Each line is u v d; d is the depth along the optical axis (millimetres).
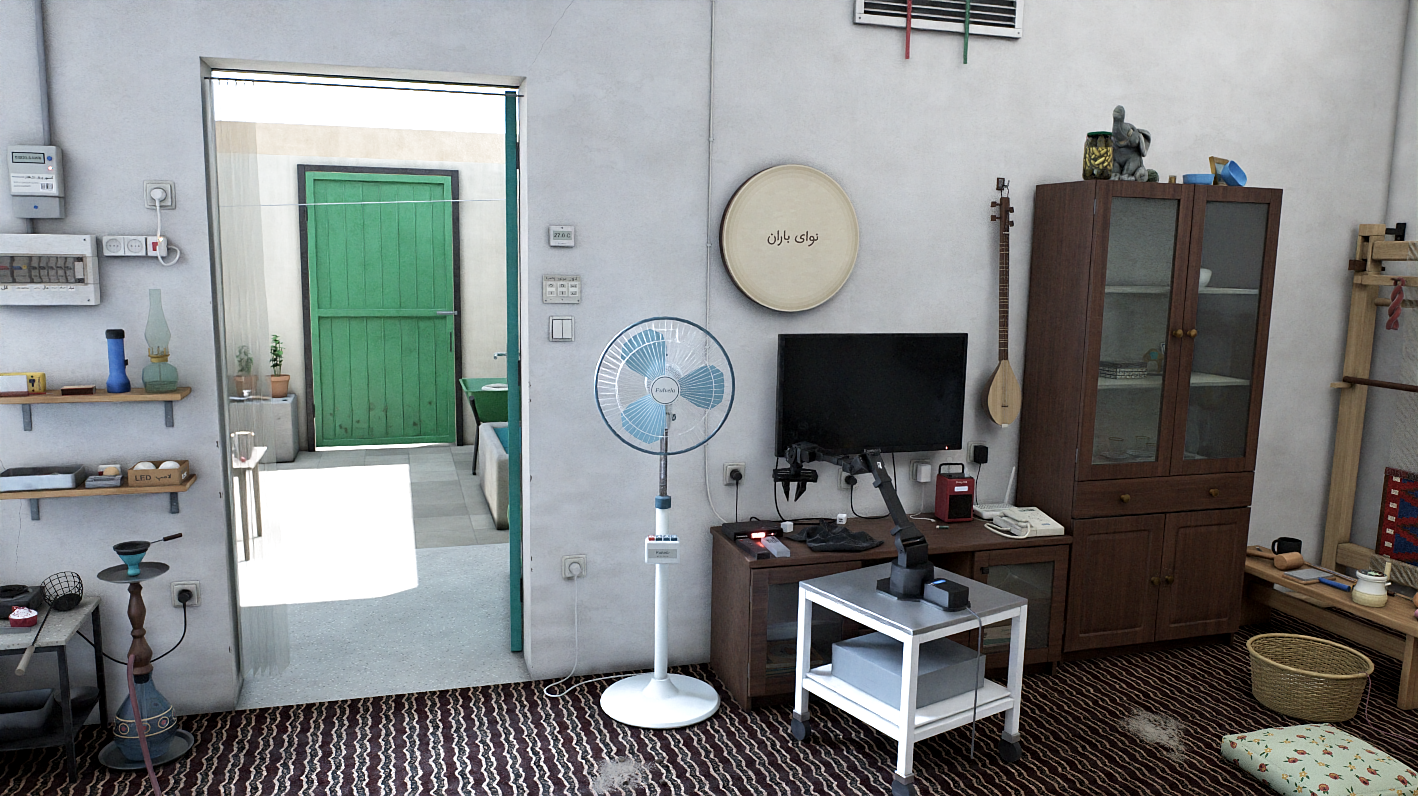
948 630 2748
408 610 4162
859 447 3615
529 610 3501
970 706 2867
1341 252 4257
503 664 3639
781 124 3466
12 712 2878
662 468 3221
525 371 3426
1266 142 4061
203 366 3057
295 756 2950
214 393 3077
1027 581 3750
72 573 3037
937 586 2857
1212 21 3902
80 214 2902
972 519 3740
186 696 3185
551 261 3311
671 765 2944
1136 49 3823
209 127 3071
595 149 3298
